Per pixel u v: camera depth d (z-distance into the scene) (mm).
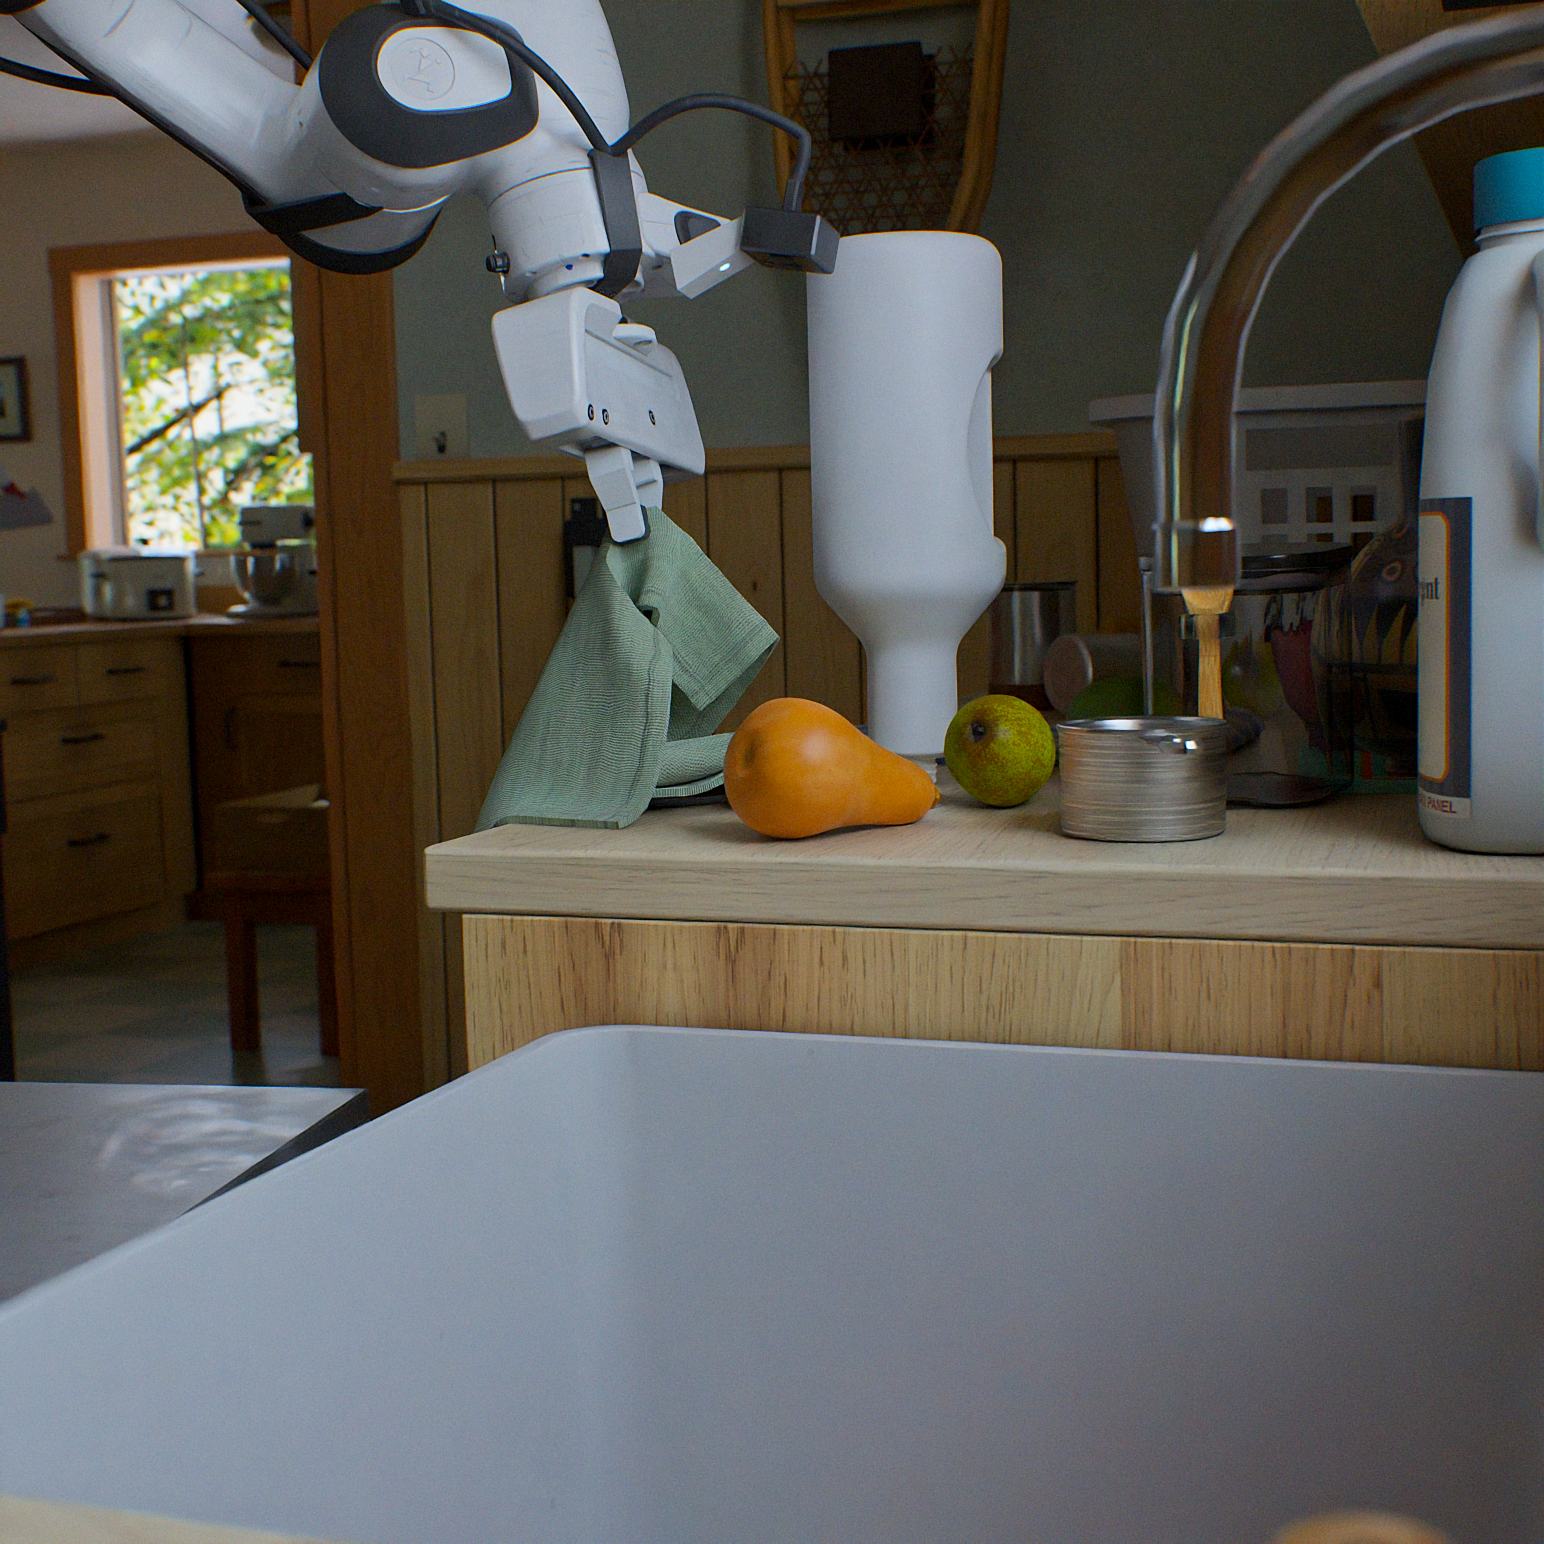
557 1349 996
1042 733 1149
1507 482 929
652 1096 1025
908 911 991
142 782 6426
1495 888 905
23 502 5917
